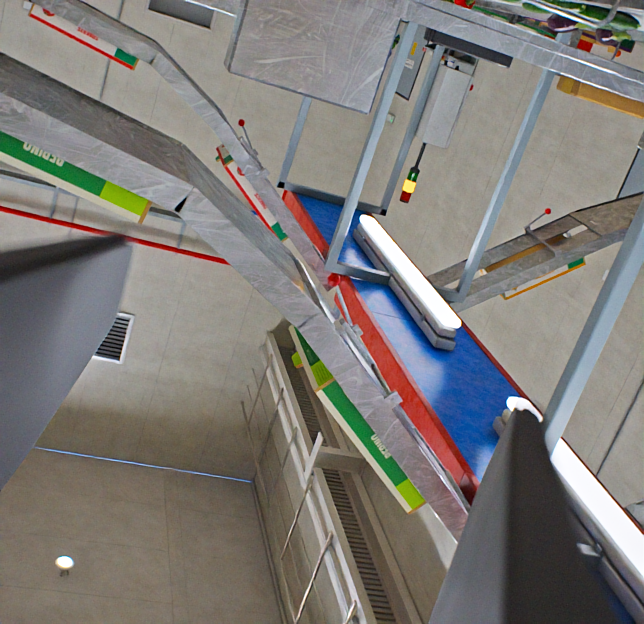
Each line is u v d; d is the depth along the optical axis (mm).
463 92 4532
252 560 13762
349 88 1518
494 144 9547
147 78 12639
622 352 6729
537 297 8056
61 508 13440
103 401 14605
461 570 84
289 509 13602
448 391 2775
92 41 3046
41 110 1425
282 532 13691
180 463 15406
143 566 12811
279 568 13459
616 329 6858
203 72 12765
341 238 3501
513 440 86
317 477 10800
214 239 1525
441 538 8817
